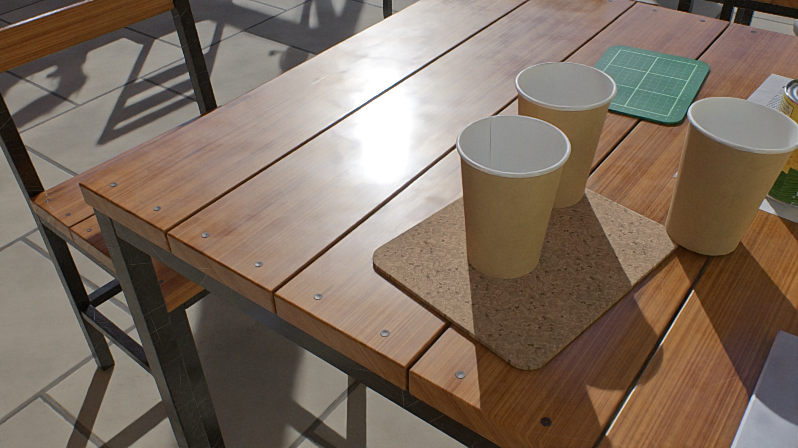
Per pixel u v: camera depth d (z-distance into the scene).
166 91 2.447
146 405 1.400
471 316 0.573
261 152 0.782
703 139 0.572
